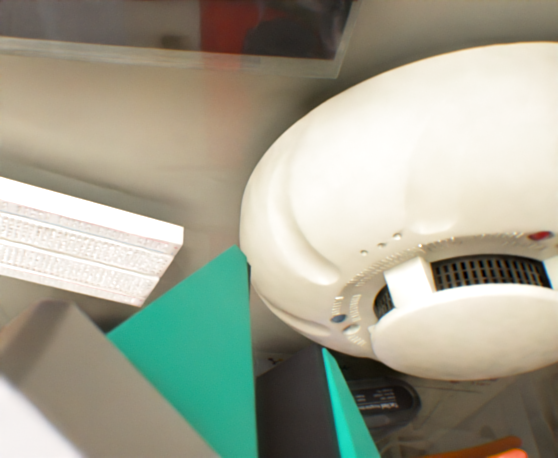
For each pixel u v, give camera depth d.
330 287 0.183
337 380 0.097
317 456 0.080
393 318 0.172
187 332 0.059
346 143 0.159
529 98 0.143
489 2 0.157
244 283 0.088
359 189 0.158
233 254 0.094
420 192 0.153
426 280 0.166
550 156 0.143
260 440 0.092
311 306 0.195
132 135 0.205
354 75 0.178
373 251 0.167
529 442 0.421
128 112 0.196
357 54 0.172
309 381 0.096
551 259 0.165
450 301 0.161
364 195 0.158
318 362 0.098
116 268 0.241
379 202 0.157
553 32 0.163
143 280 0.246
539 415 0.380
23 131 0.207
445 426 0.409
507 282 0.162
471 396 0.365
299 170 0.169
